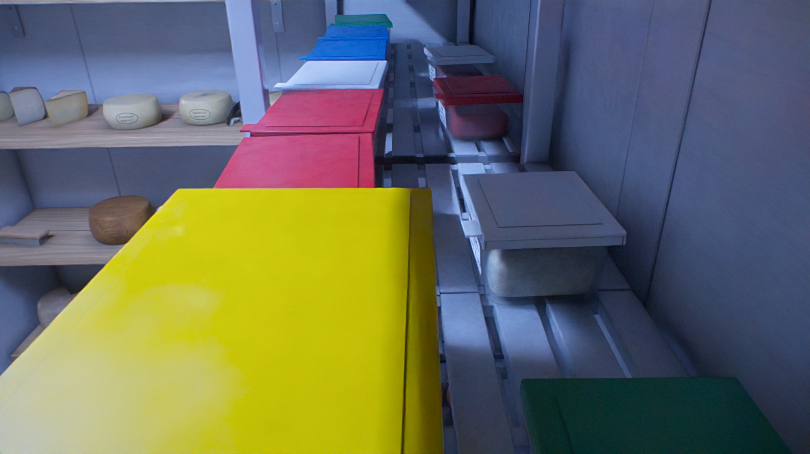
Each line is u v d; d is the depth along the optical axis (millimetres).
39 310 1896
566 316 485
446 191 724
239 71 752
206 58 1783
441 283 533
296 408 221
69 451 203
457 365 431
